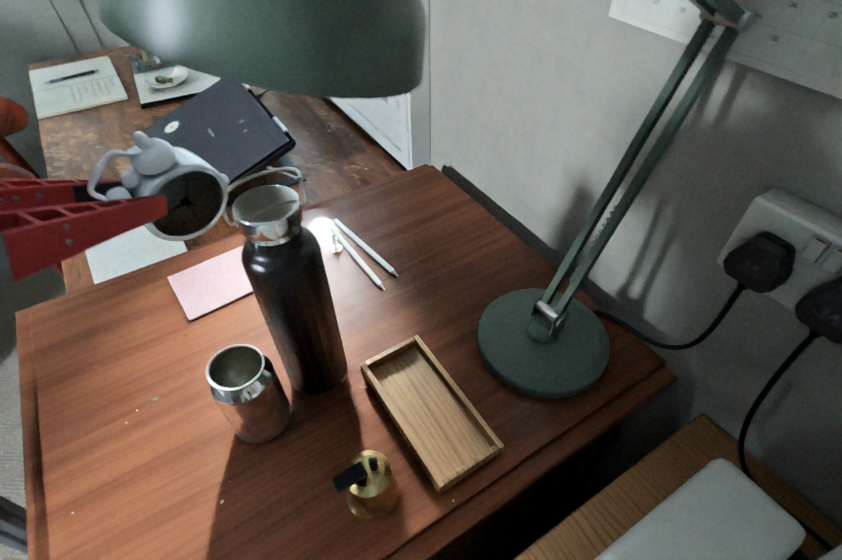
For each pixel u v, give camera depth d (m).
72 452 0.540
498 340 0.608
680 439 0.622
